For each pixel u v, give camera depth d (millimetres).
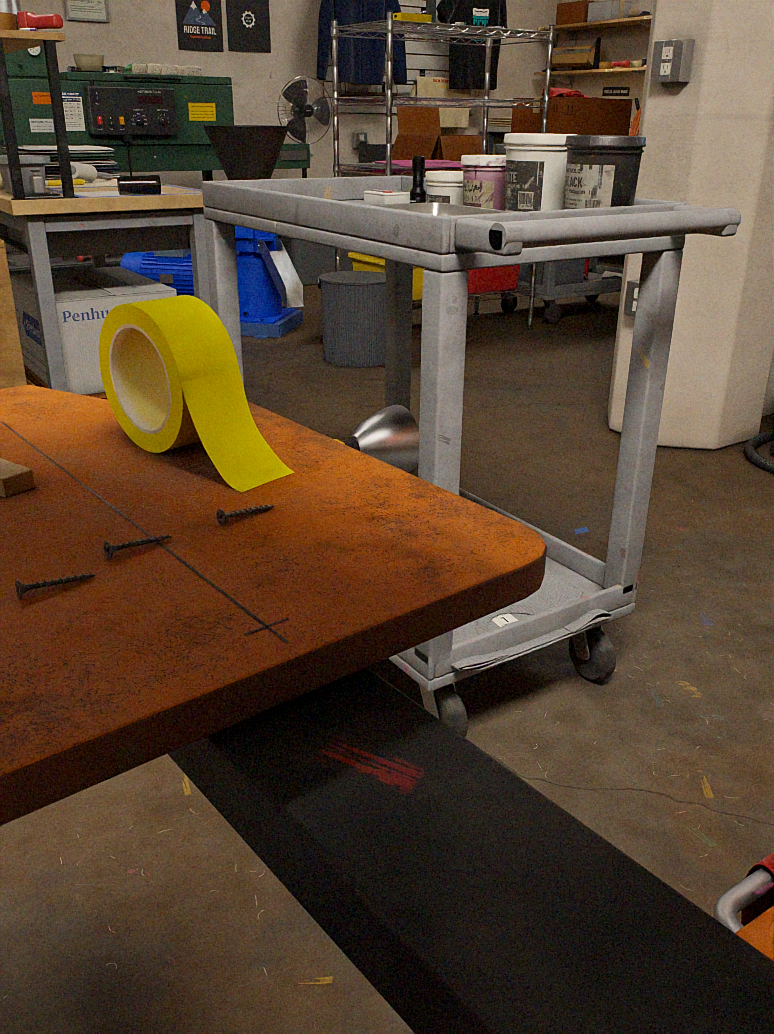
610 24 6639
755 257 2607
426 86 6636
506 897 260
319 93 6360
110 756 294
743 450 2836
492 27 3745
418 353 3965
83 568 395
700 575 2051
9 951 1111
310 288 5447
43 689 311
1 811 275
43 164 2546
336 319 3679
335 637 344
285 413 3142
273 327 4208
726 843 1289
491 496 2468
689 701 1605
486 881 266
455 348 1185
